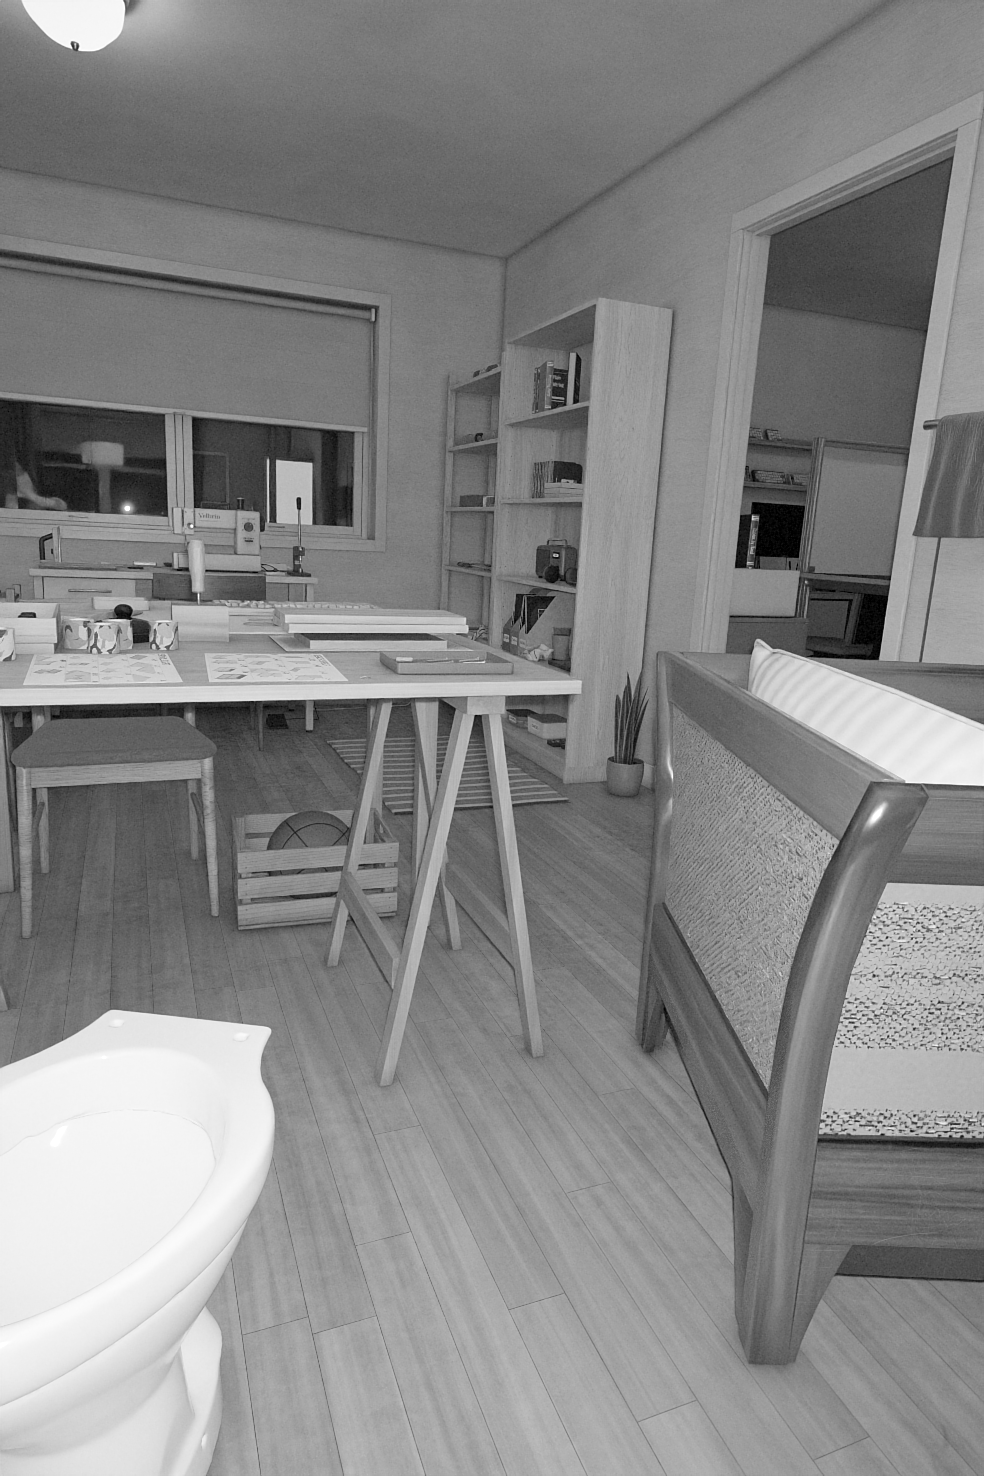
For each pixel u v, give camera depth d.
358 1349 1.128
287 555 4.832
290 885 2.253
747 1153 1.171
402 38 2.767
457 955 2.174
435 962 2.133
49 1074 0.994
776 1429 1.056
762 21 2.582
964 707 1.793
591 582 3.565
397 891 2.536
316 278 4.587
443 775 1.592
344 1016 1.880
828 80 2.675
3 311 4.211
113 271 4.343
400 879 2.623
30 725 4.239
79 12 2.517
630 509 3.558
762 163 2.956
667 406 3.513
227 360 4.603
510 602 4.405
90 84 3.182
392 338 4.789
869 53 2.529
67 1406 0.738
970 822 0.873
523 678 1.542
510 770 3.846
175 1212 1.001
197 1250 0.791
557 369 4.116
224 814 3.116
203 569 1.787
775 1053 1.080
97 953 2.094
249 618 2.243
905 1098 1.081
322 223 4.503
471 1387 1.086
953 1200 1.087
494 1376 1.101
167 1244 0.767
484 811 3.300
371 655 1.719
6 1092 0.958
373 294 4.698
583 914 2.447
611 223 3.863
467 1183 1.420
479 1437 1.028
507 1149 1.503
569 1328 1.173
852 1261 1.129
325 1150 1.478
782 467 5.876
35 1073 0.987
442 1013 1.911
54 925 2.224
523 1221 1.348
